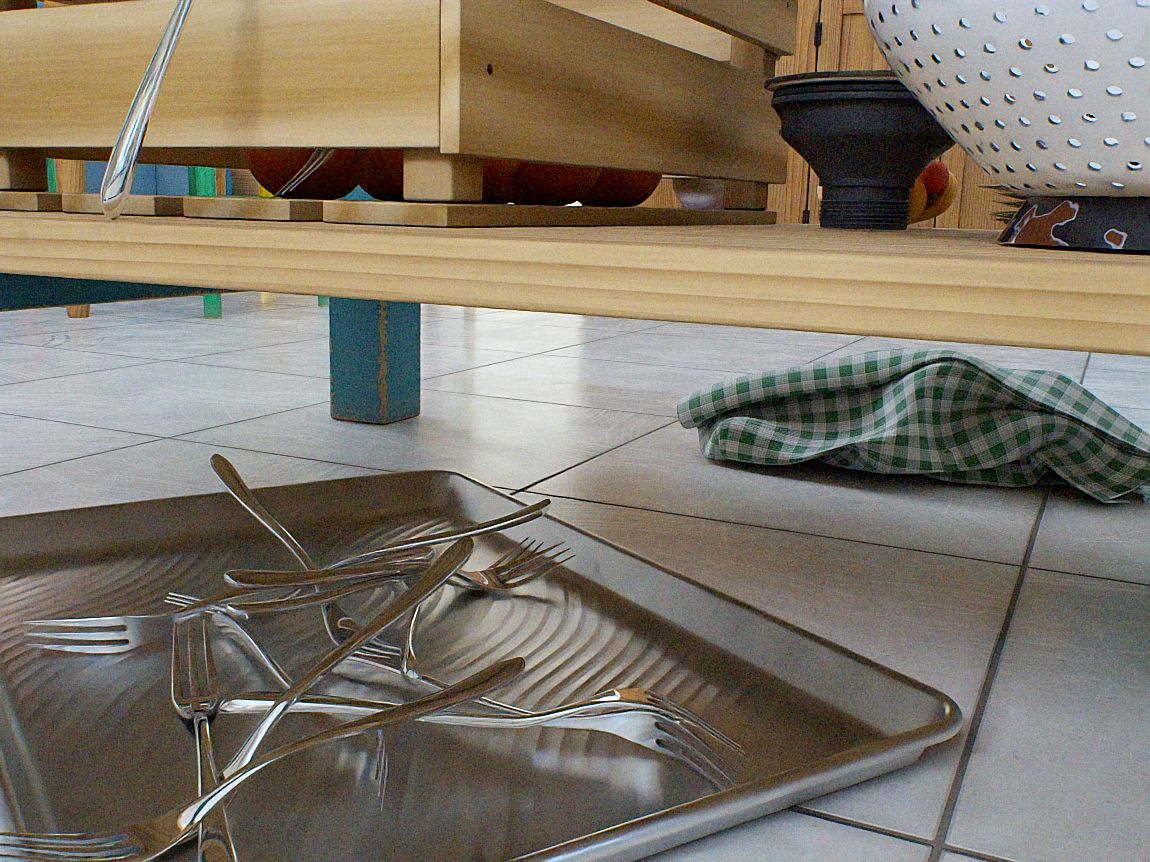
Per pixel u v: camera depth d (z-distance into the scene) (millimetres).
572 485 866
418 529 736
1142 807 414
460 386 1314
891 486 889
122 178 415
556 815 396
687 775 426
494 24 430
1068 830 397
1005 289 259
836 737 460
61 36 508
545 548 678
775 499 840
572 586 634
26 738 440
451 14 411
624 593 609
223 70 466
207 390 1242
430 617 581
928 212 720
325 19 438
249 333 1765
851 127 566
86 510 676
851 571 677
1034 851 384
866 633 578
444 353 1594
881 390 932
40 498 790
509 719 428
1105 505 848
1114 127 315
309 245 344
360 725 398
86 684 491
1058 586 659
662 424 1117
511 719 428
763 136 714
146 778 414
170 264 370
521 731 458
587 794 410
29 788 394
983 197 2506
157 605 587
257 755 433
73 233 387
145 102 417
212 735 448
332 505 753
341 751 437
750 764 436
